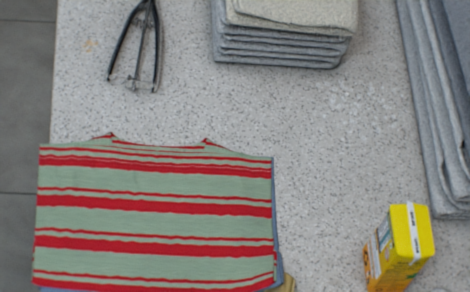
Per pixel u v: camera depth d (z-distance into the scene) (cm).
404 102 114.5
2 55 215.5
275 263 98.6
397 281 98.6
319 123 110.7
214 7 113.8
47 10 224.1
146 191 101.1
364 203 106.3
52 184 100.0
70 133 104.1
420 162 110.5
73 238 96.9
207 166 104.0
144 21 111.7
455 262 104.6
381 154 110.1
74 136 104.0
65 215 98.0
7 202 197.3
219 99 109.9
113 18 113.0
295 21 104.1
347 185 107.1
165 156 104.0
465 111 101.9
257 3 103.7
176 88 109.6
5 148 203.6
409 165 110.0
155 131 106.1
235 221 101.2
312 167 107.5
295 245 102.1
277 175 106.1
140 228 98.8
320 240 103.0
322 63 113.8
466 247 105.8
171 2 115.8
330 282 100.6
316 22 104.5
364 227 104.8
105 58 109.9
